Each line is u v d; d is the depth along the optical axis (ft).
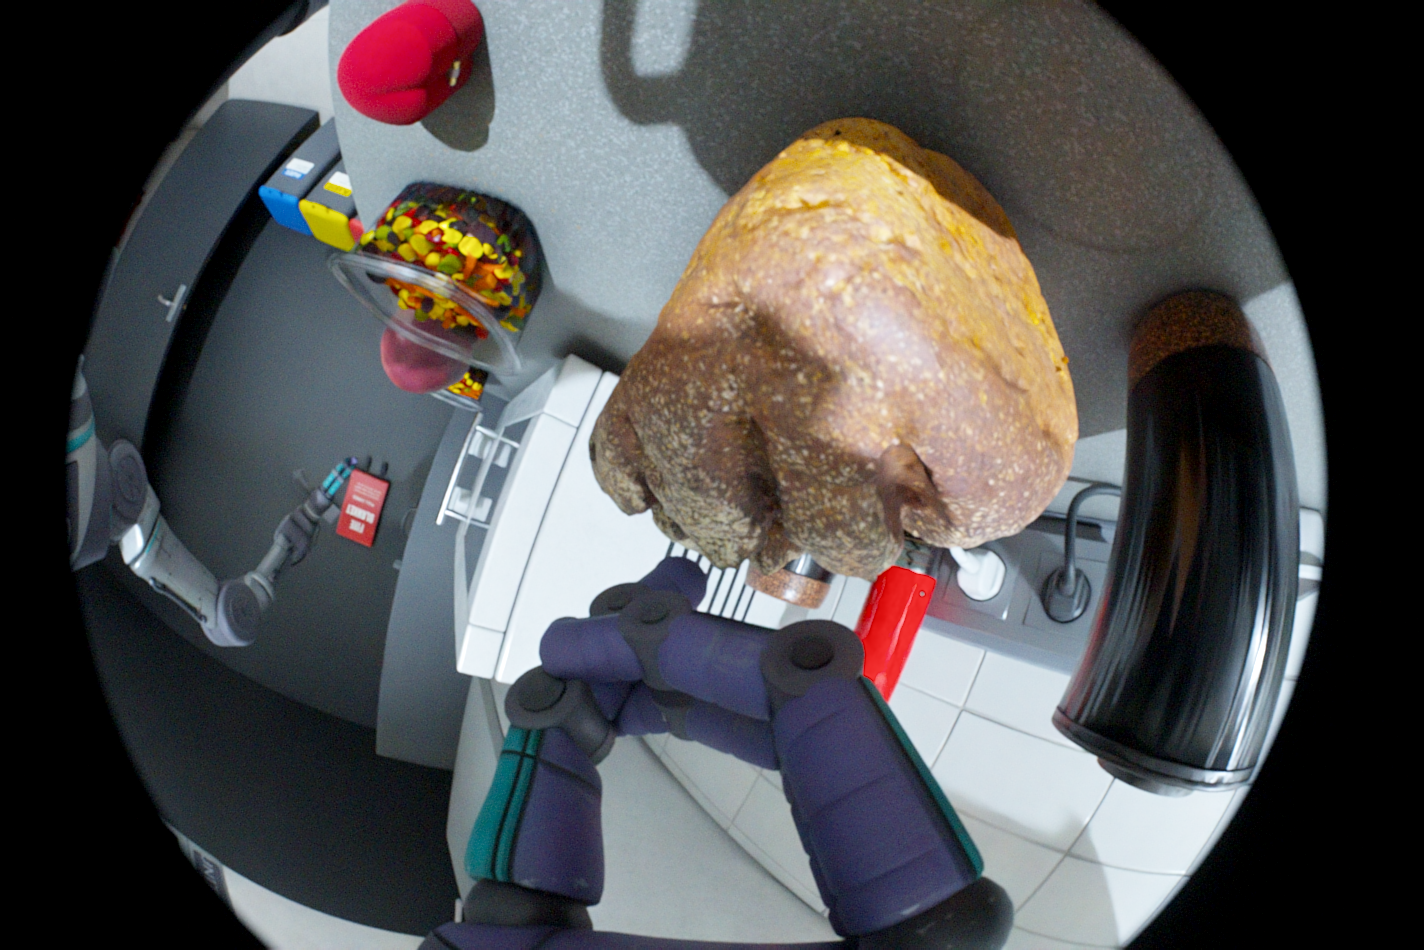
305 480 1.379
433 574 2.237
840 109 0.195
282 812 1.420
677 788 1.721
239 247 2.092
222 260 1.914
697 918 0.811
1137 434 0.190
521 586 0.877
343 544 4.030
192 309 1.720
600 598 0.227
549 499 0.916
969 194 0.176
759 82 0.193
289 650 3.396
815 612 1.618
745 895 0.979
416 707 2.150
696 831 1.382
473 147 0.313
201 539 2.390
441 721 2.259
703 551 0.248
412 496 4.606
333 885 1.073
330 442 3.819
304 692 3.477
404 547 4.579
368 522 4.152
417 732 2.140
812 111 0.207
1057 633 0.584
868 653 0.807
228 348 2.468
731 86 0.204
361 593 4.202
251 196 1.857
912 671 1.179
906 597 0.803
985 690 0.939
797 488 0.168
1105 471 0.451
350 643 4.068
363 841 2.040
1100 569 0.542
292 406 3.384
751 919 0.834
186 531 2.157
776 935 0.744
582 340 0.904
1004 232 0.174
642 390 0.188
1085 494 0.482
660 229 0.432
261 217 2.198
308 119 1.529
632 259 0.517
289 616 3.450
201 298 1.812
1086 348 0.279
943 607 0.849
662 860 1.121
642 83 0.216
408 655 2.134
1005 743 0.796
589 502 0.943
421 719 2.167
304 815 1.683
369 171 0.339
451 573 2.308
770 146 0.261
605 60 0.190
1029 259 0.237
